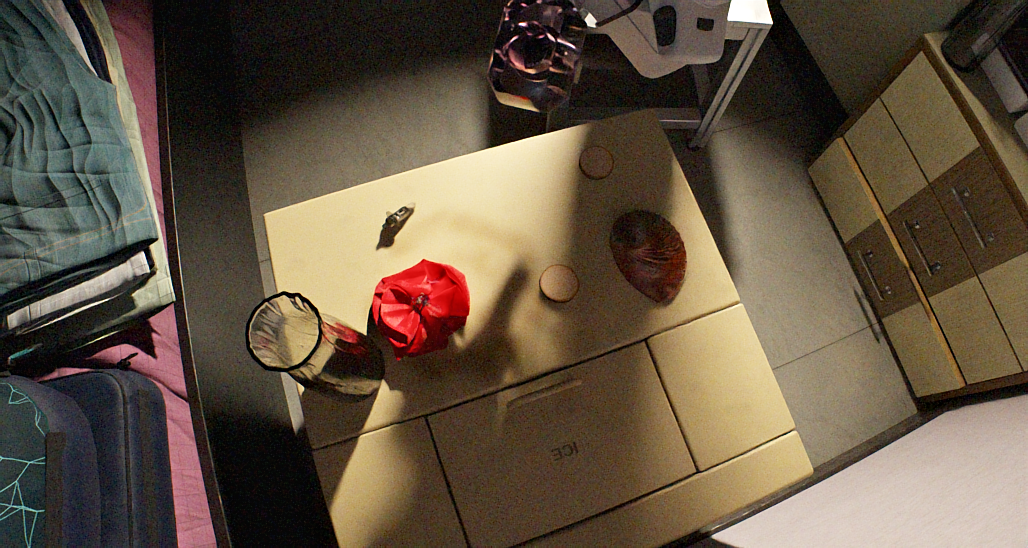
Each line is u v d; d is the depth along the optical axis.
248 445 0.830
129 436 0.537
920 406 1.306
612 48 1.532
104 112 0.666
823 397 1.279
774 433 0.673
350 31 1.431
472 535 0.584
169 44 0.935
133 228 0.633
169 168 0.837
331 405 0.606
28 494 0.414
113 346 0.638
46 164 0.620
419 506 0.585
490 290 0.683
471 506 0.595
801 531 0.844
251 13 1.408
